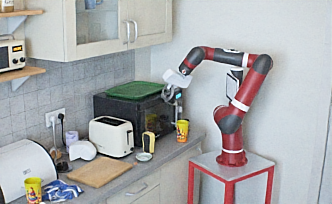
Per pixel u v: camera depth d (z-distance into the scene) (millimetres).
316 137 2672
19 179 1958
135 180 2244
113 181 2155
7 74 2003
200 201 3322
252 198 3053
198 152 2931
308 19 2557
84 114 2732
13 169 1959
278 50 2713
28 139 2221
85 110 2735
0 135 2182
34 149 2126
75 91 2630
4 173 1914
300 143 2760
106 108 2667
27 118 2329
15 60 2034
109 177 2154
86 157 2391
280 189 2911
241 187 3086
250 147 2978
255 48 2801
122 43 2444
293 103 2732
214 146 3144
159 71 3277
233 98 2417
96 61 2756
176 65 3179
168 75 2489
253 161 2699
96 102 2705
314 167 2719
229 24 2868
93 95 2708
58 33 2083
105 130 2432
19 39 2211
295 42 2637
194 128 3209
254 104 2892
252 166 2622
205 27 2976
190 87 3152
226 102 3011
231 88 2588
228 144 2630
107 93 2708
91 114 2791
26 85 2289
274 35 2706
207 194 3270
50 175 2112
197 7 2976
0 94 2147
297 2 2572
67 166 2279
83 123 2736
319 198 2760
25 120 2318
